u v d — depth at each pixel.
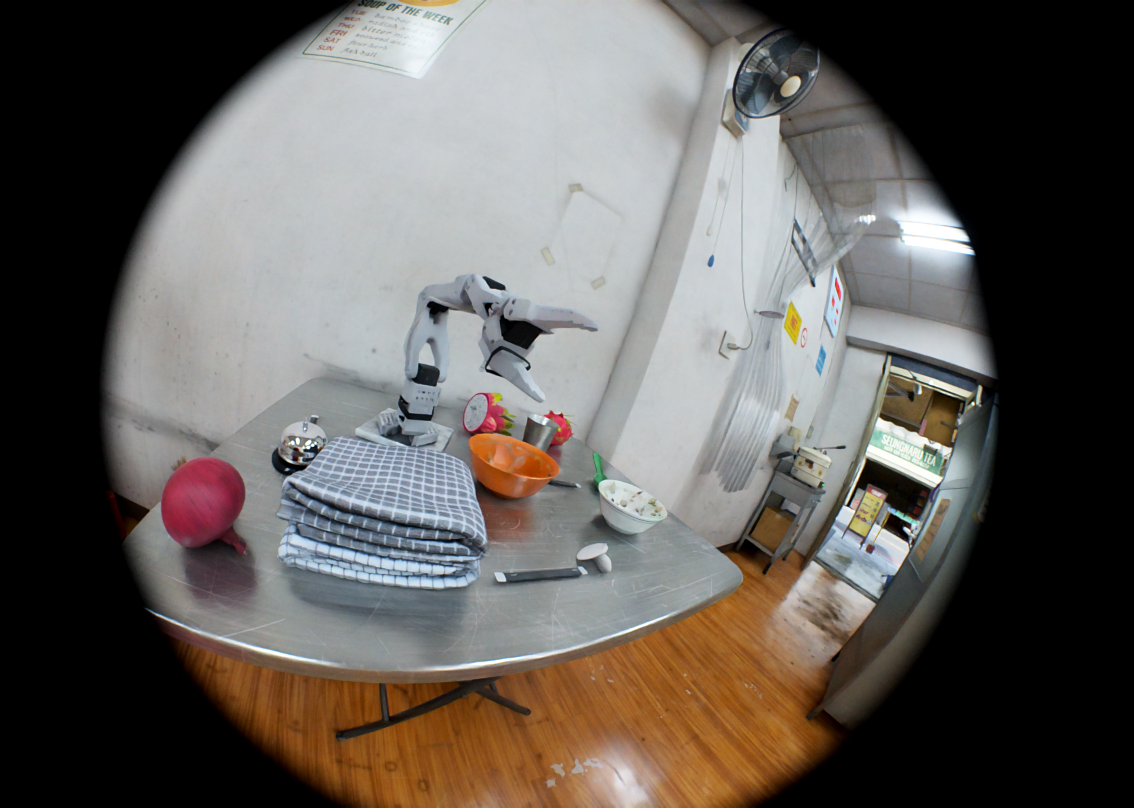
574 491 0.519
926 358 1.337
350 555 0.174
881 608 0.643
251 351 0.493
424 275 0.636
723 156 0.694
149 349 0.314
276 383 0.547
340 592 0.162
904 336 1.534
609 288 0.850
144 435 0.341
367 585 0.181
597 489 0.565
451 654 0.156
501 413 0.617
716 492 1.546
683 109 0.722
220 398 0.474
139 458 0.333
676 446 0.981
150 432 0.354
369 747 0.315
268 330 0.502
